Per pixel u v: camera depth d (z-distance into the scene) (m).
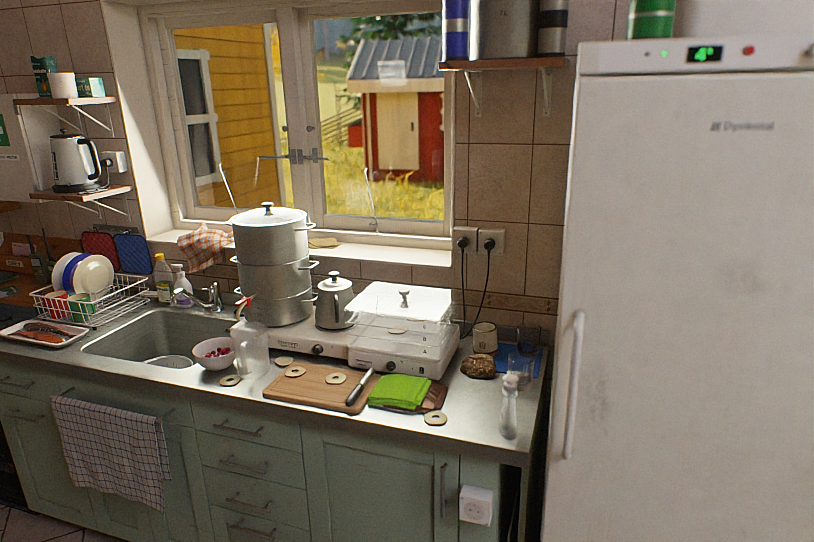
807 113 0.907
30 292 2.351
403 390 1.564
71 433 1.838
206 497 1.850
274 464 1.686
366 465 1.572
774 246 0.987
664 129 0.984
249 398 1.598
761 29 1.100
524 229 1.789
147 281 2.433
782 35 0.883
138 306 2.255
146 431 1.701
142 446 1.733
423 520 1.567
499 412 1.509
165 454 1.759
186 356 2.292
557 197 1.721
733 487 1.160
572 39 1.563
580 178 1.060
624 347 1.140
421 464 1.503
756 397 1.084
